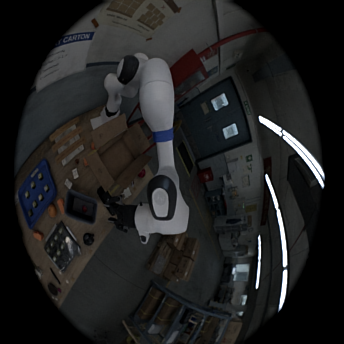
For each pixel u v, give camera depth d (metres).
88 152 0.531
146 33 0.267
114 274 0.968
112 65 0.368
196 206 3.122
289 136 0.477
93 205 0.507
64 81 0.159
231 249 4.311
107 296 0.715
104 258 0.953
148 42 0.351
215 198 3.792
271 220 2.535
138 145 0.733
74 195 0.386
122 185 0.529
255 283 2.672
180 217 0.264
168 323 0.709
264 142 1.817
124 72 0.203
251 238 3.707
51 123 0.239
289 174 0.679
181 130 3.304
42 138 0.205
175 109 2.533
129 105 1.079
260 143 1.922
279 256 1.112
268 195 2.323
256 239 3.531
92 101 0.508
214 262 3.879
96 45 0.158
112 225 0.585
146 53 0.449
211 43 0.510
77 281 0.484
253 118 1.735
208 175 3.277
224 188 3.144
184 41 0.449
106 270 0.904
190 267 1.485
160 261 1.527
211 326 0.419
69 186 0.388
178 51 0.570
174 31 0.317
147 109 0.219
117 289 0.891
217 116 2.486
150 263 1.475
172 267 1.521
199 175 3.480
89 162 0.404
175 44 0.464
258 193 2.599
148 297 1.079
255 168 2.347
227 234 4.183
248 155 2.336
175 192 0.249
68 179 0.392
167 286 1.595
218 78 1.771
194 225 2.842
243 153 2.420
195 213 3.000
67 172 0.390
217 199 3.466
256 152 2.123
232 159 2.736
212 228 4.033
